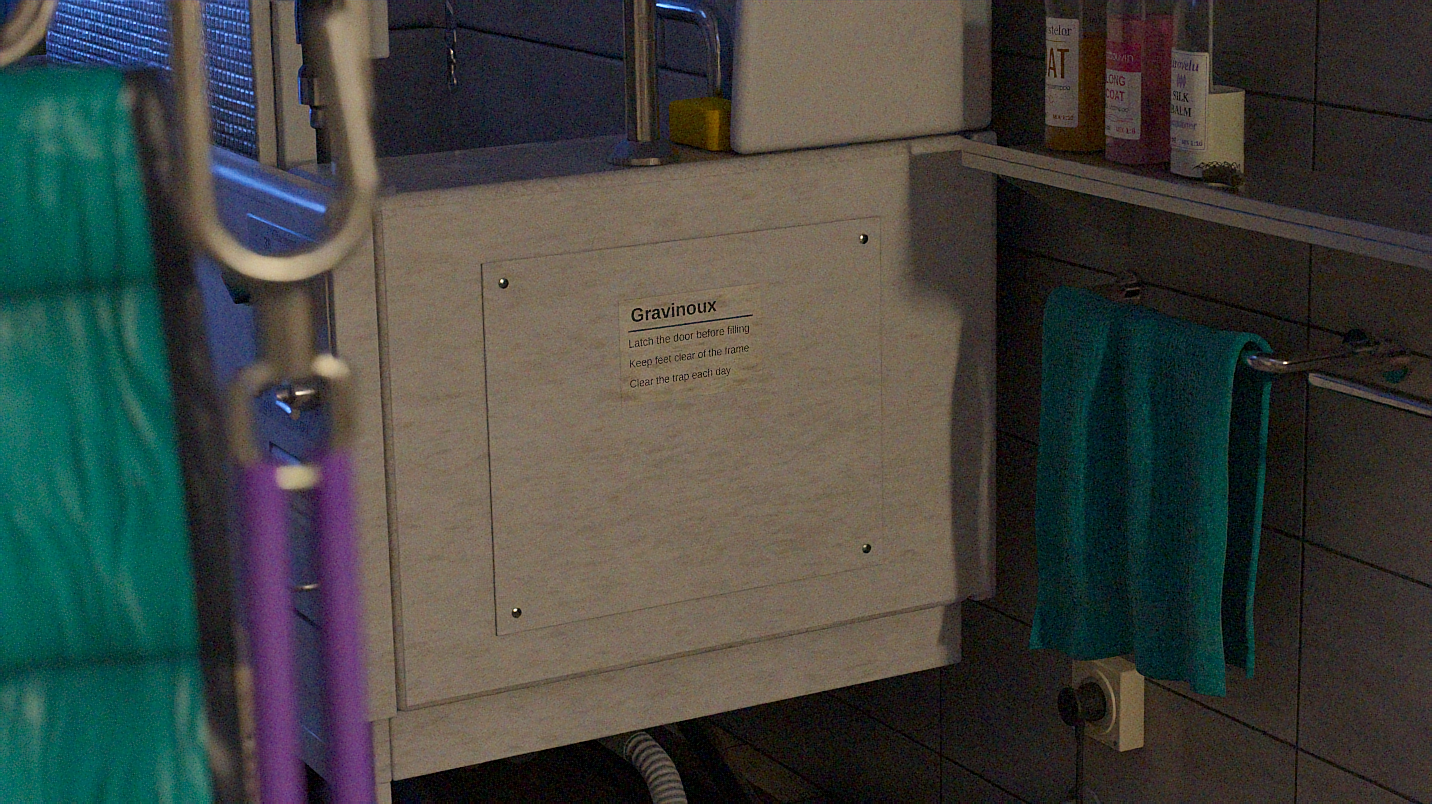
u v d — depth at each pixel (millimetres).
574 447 2600
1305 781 2608
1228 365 2435
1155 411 2536
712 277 2636
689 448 2660
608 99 3443
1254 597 2639
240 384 396
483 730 2639
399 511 2530
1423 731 2456
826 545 2757
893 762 3266
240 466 399
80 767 572
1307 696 2589
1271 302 2561
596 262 2574
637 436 2630
